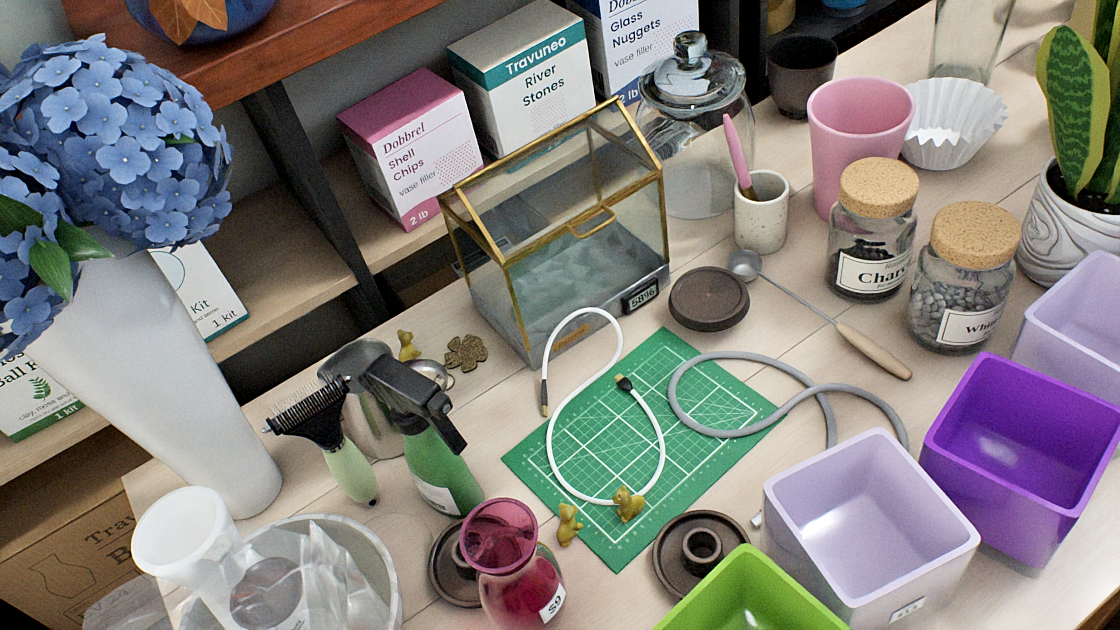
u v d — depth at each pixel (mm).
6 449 919
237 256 1076
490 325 994
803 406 852
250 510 858
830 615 600
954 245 770
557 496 826
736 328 932
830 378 869
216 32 748
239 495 836
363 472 804
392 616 679
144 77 585
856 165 861
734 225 999
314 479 888
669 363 912
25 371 878
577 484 831
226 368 1307
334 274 1023
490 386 933
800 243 1002
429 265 1242
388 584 738
